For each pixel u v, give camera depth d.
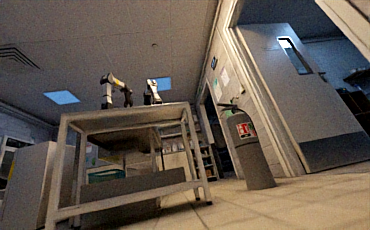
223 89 2.572
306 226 0.370
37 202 1.431
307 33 3.202
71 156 1.894
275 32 2.106
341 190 0.616
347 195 0.538
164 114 1.257
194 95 4.693
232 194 1.088
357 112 2.263
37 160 1.601
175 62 3.240
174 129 4.755
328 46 3.245
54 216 0.756
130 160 2.161
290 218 0.440
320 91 1.724
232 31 2.085
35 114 4.003
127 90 1.600
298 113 1.568
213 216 0.627
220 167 3.703
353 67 3.021
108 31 2.353
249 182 1.113
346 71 2.969
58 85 3.202
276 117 1.577
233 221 0.516
